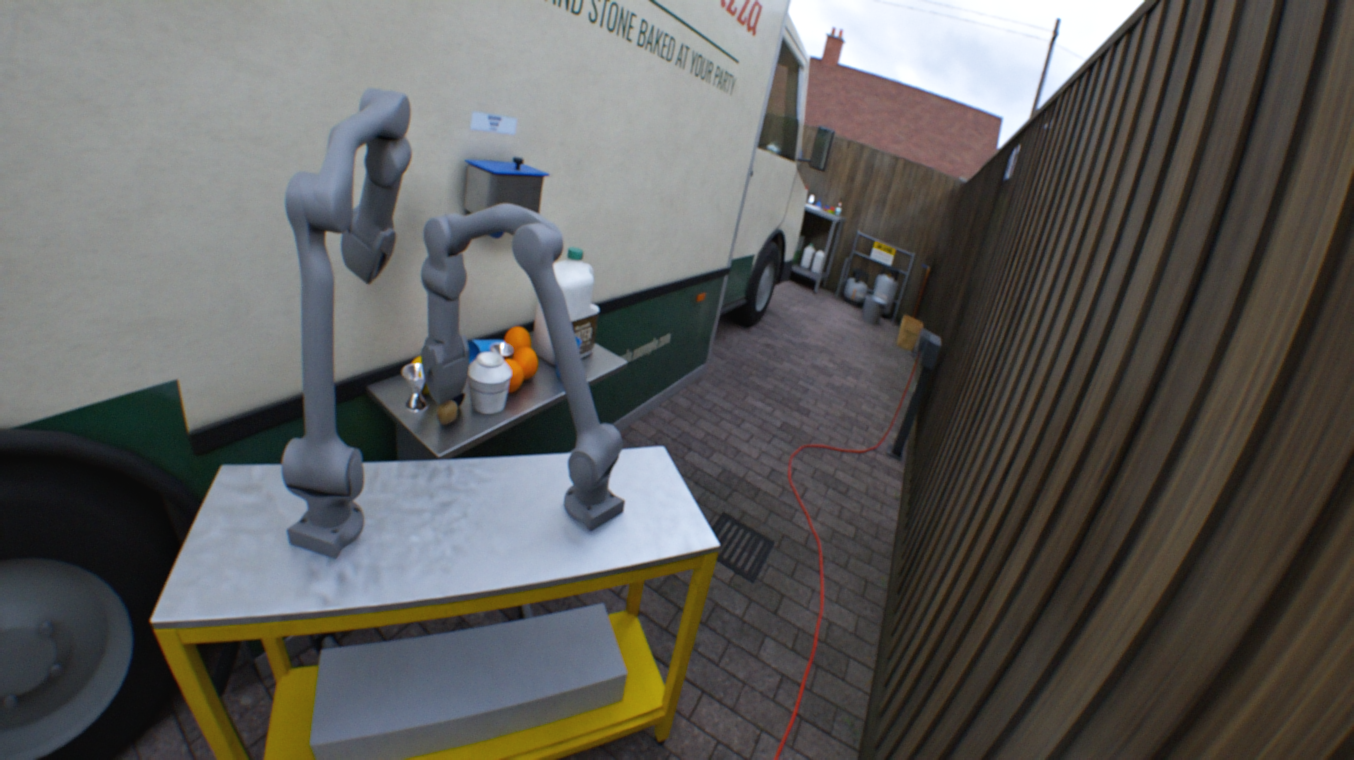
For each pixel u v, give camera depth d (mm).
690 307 2619
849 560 1976
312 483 572
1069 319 845
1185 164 514
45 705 425
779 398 3168
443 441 921
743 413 2845
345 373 924
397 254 973
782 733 1233
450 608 639
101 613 529
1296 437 254
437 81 927
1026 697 514
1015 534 772
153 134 476
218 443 674
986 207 2753
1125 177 728
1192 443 383
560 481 928
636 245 1927
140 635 577
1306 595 209
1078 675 433
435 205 1030
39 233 361
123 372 505
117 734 531
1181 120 562
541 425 1694
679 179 2073
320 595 537
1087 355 705
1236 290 361
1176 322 462
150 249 512
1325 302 255
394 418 934
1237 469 307
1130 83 793
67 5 325
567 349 808
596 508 860
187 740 651
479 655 920
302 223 501
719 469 2284
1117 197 750
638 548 845
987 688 636
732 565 1764
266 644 725
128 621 567
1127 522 446
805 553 1942
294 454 564
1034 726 475
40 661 412
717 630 1491
